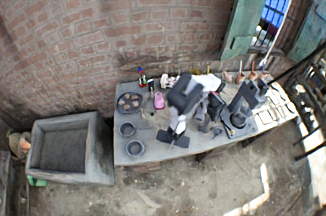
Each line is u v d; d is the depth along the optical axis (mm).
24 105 913
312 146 1358
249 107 664
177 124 508
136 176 1322
